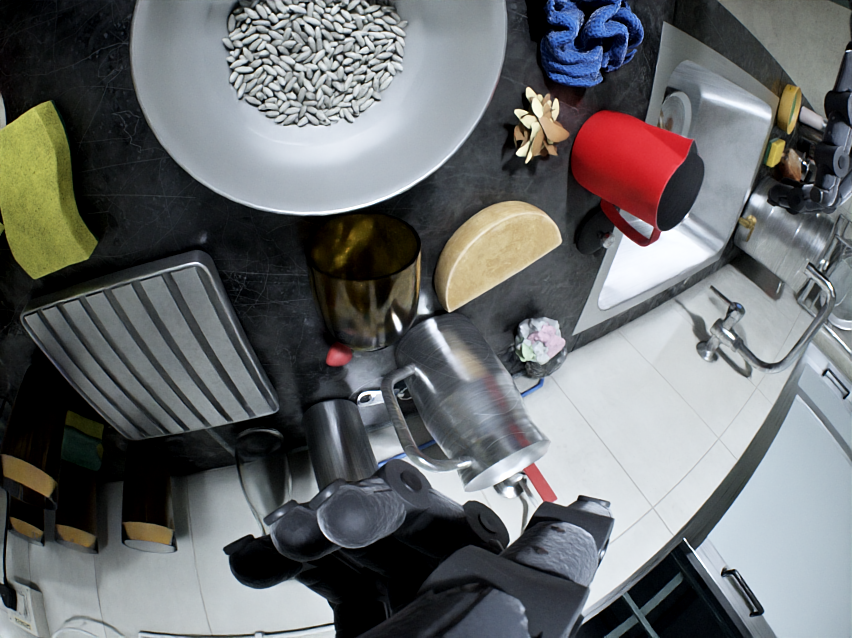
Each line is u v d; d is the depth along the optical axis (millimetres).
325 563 68
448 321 348
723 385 487
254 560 54
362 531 53
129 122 143
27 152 94
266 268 246
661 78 289
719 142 631
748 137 552
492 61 154
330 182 183
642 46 257
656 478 370
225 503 335
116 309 197
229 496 344
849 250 507
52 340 160
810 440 379
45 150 102
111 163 150
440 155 174
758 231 620
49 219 122
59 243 133
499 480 295
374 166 190
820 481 292
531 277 390
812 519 238
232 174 148
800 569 170
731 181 632
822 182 101
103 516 253
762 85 391
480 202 295
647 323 632
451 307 313
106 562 198
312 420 348
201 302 213
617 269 627
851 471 260
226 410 284
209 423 291
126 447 282
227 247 222
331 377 350
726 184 648
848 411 409
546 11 189
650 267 639
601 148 266
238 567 52
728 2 880
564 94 261
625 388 507
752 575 219
